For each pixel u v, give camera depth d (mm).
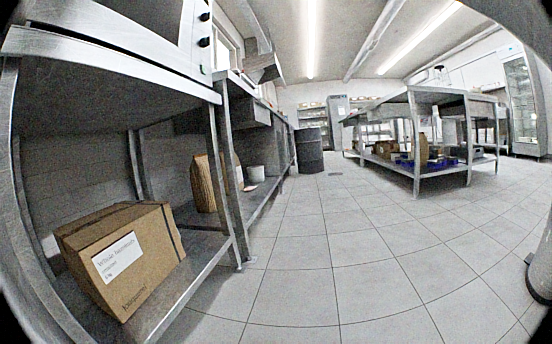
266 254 835
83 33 113
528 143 735
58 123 253
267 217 1317
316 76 5852
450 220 700
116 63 197
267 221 1244
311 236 961
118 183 681
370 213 1104
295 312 453
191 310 449
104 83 232
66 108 218
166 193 1060
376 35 2545
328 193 1698
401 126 6087
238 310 473
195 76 514
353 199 1426
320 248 827
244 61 2858
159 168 1020
